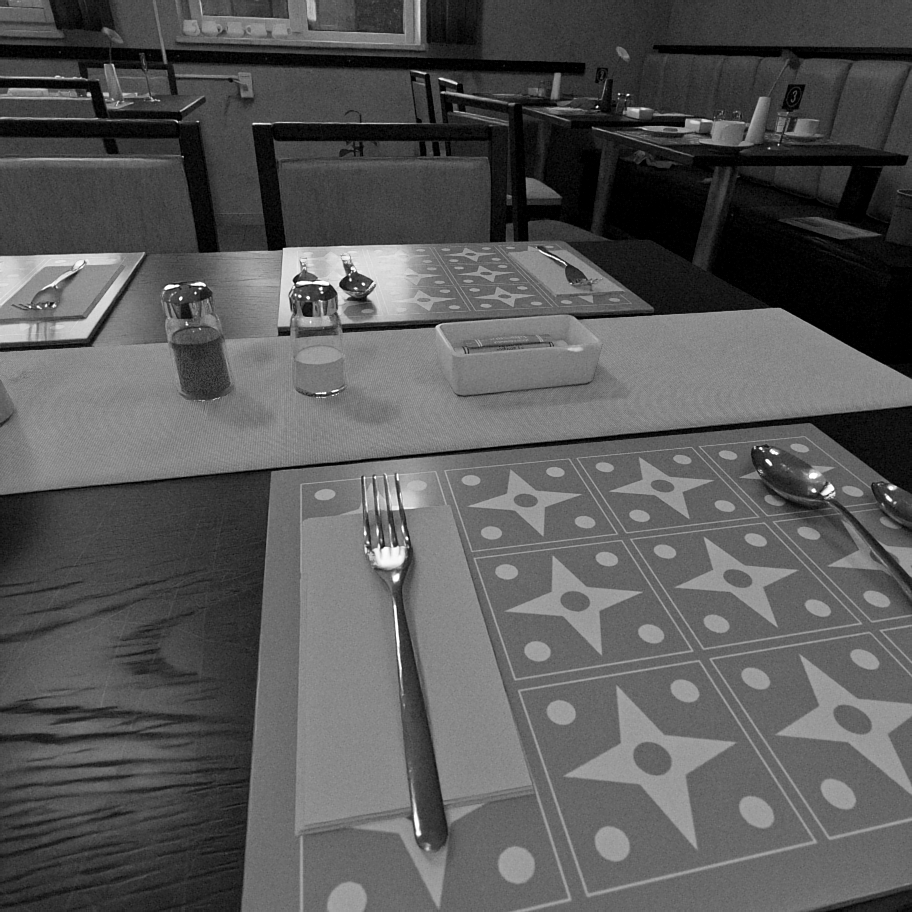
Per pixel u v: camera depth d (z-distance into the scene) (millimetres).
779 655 273
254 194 3815
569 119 2436
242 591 302
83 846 205
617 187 3699
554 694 253
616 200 3726
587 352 477
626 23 3749
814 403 482
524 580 307
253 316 603
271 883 193
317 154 3771
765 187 3055
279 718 241
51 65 3271
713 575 314
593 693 254
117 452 397
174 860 202
